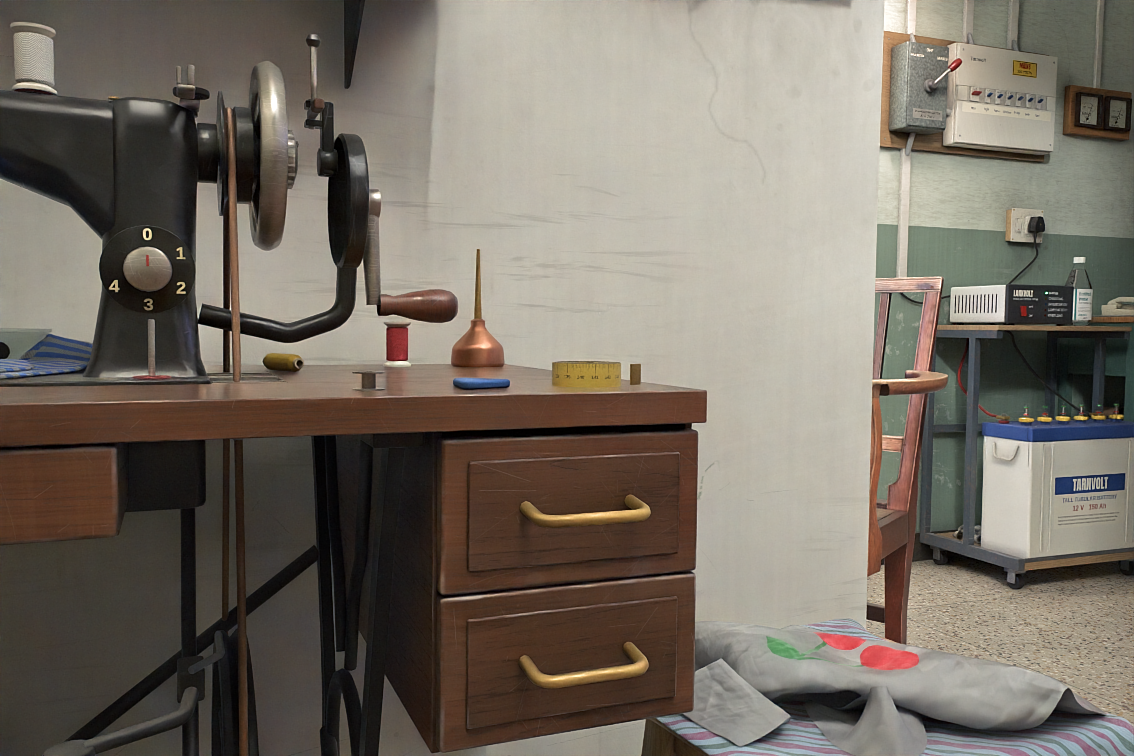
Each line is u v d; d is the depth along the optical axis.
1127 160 3.572
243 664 0.631
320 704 1.014
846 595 1.273
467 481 0.575
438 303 0.774
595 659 0.612
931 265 3.250
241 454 0.653
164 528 0.946
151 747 0.953
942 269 3.269
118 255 0.663
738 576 1.206
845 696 0.849
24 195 0.885
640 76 1.116
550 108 1.076
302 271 0.982
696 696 0.831
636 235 1.125
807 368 1.229
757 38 1.173
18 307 0.888
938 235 3.254
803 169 1.210
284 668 0.998
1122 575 3.141
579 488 0.601
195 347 0.688
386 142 1.008
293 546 0.994
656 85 1.125
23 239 0.887
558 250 1.089
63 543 0.913
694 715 0.820
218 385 0.627
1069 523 2.964
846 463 1.261
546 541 0.595
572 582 0.607
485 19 1.042
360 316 1.007
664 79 1.128
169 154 0.678
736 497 1.199
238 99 0.950
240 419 0.520
